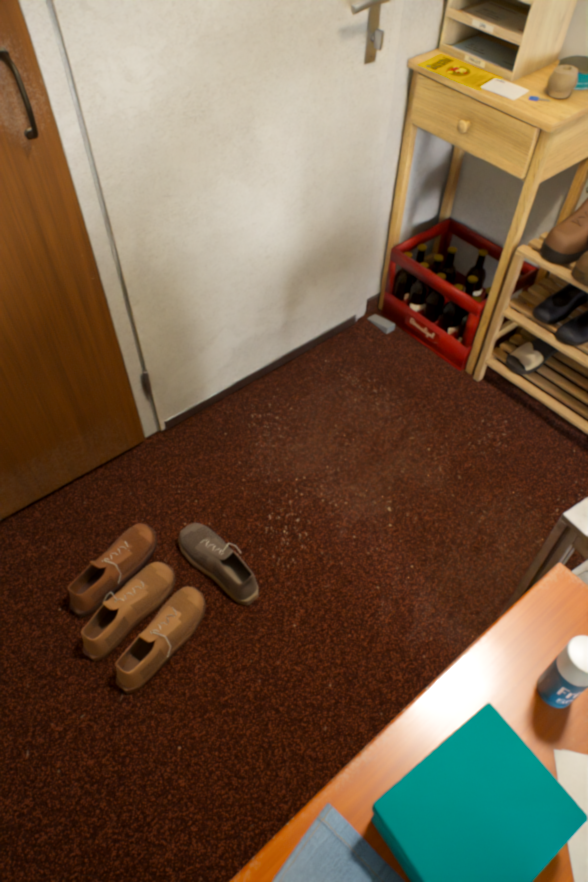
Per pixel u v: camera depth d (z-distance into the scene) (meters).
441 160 2.202
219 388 2.113
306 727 1.507
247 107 1.535
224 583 1.682
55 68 1.232
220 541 1.737
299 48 1.534
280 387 2.201
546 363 2.165
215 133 1.520
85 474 1.952
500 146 1.717
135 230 1.536
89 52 1.240
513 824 0.632
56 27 1.197
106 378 1.743
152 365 1.845
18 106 1.203
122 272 1.585
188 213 1.606
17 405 1.608
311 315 2.202
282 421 2.102
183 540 1.753
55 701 1.536
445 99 1.780
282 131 1.646
